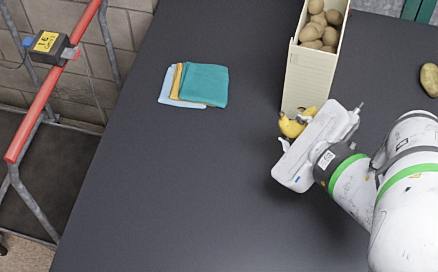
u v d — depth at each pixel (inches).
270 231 44.81
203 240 44.37
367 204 34.86
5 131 79.87
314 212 45.74
